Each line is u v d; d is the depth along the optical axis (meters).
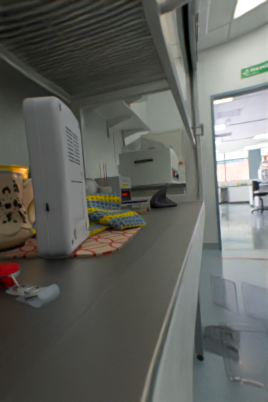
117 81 1.159
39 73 1.047
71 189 0.234
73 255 0.228
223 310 1.573
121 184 1.053
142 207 0.945
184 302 0.159
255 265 2.405
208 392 1.004
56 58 0.946
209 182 3.069
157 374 0.078
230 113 5.935
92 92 1.252
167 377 0.092
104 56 0.963
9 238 0.258
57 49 0.895
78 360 0.082
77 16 0.801
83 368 0.078
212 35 2.803
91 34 0.878
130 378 0.073
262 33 2.823
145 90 1.187
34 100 0.212
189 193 1.138
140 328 0.097
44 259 0.229
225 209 8.650
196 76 1.102
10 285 0.150
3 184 0.263
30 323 0.112
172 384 0.100
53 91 1.193
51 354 0.086
